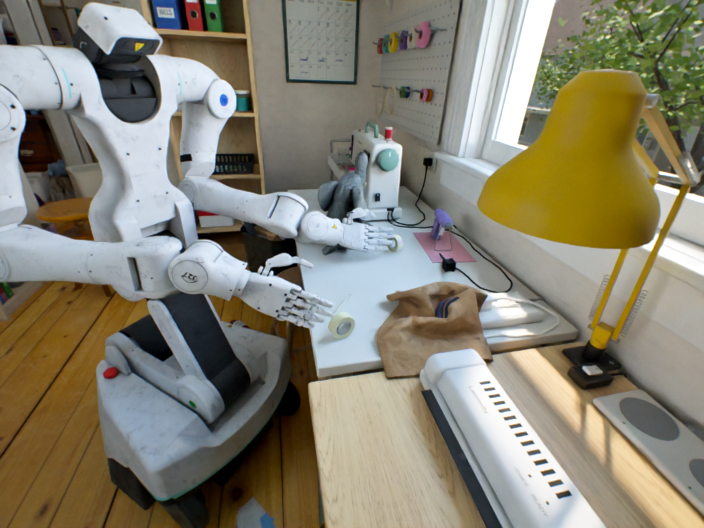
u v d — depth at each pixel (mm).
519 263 957
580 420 561
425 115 1420
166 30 1473
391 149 1116
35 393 1423
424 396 555
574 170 257
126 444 897
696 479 469
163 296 589
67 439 1253
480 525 423
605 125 249
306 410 1395
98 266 581
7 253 585
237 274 598
